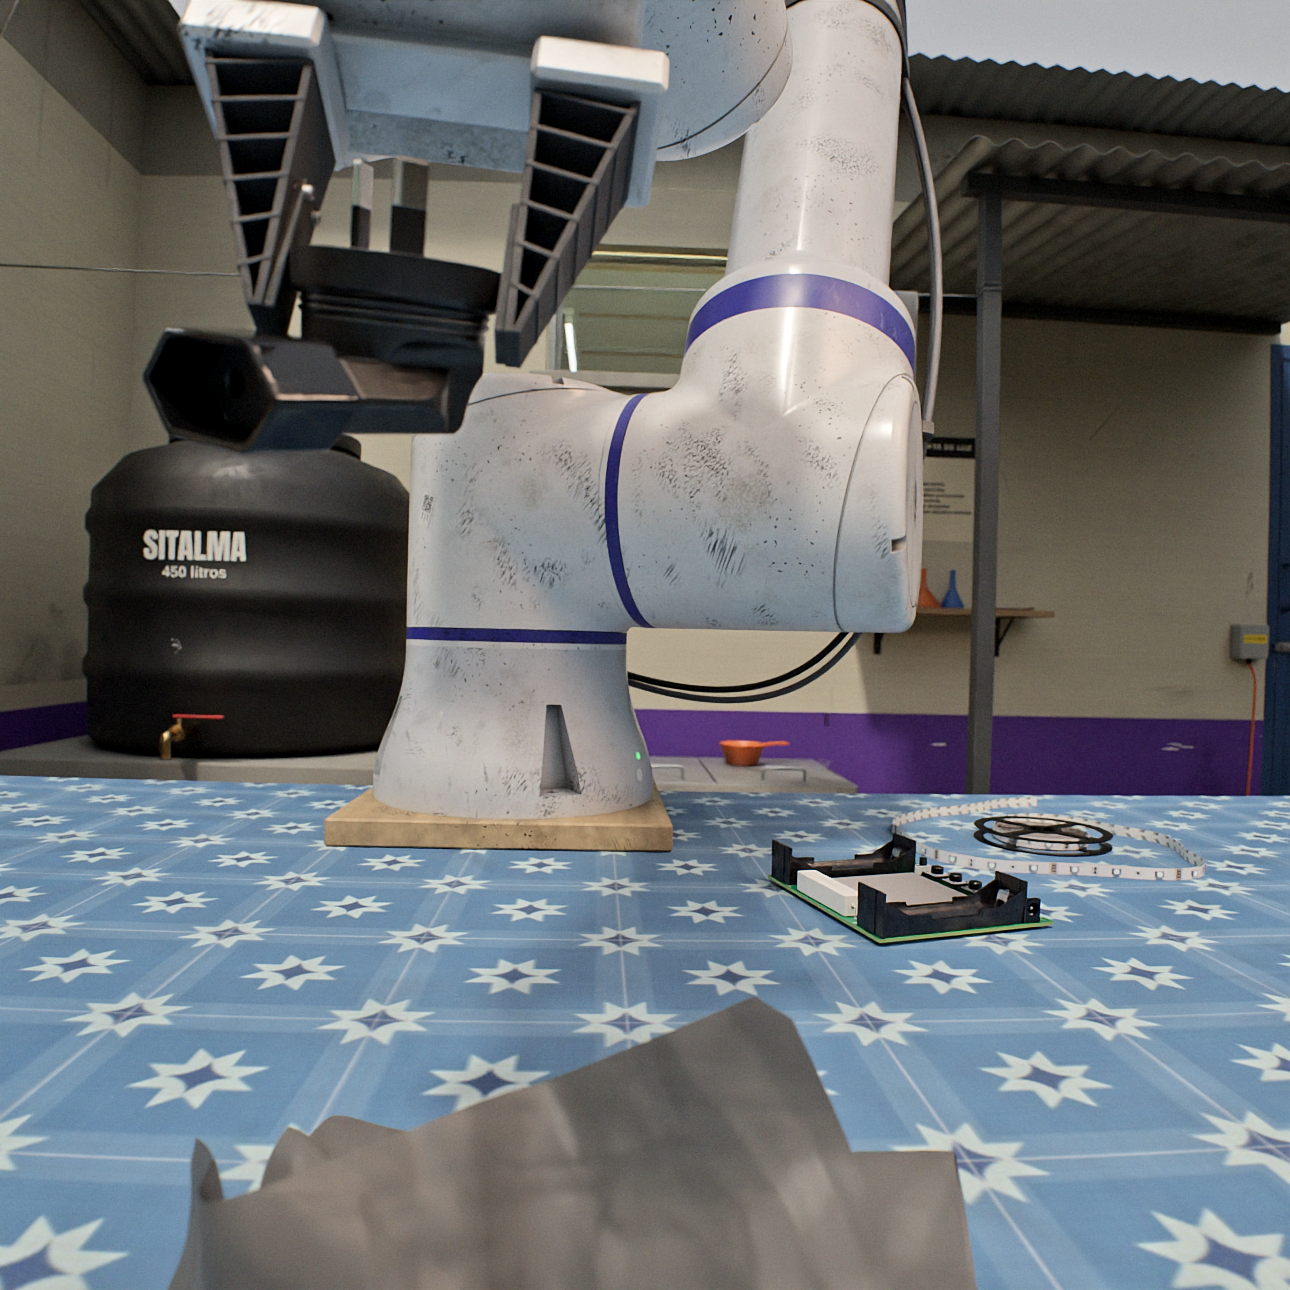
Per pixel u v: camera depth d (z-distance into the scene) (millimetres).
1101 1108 250
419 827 544
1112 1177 216
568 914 425
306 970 343
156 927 385
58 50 2445
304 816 629
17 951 348
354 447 2379
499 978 342
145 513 1984
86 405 2703
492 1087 258
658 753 3053
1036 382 3089
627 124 179
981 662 1956
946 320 3074
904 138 3057
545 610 577
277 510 2016
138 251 2961
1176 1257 185
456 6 180
